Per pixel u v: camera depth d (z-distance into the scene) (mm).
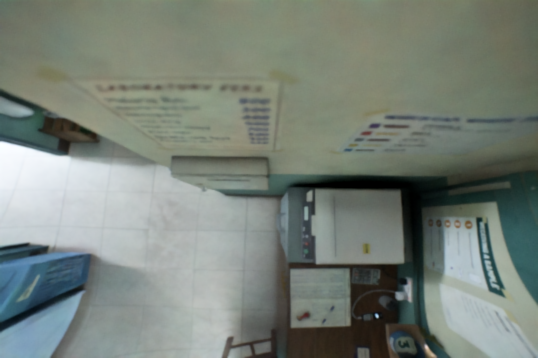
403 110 446
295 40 270
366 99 409
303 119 498
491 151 698
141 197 2356
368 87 370
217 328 2130
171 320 2138
